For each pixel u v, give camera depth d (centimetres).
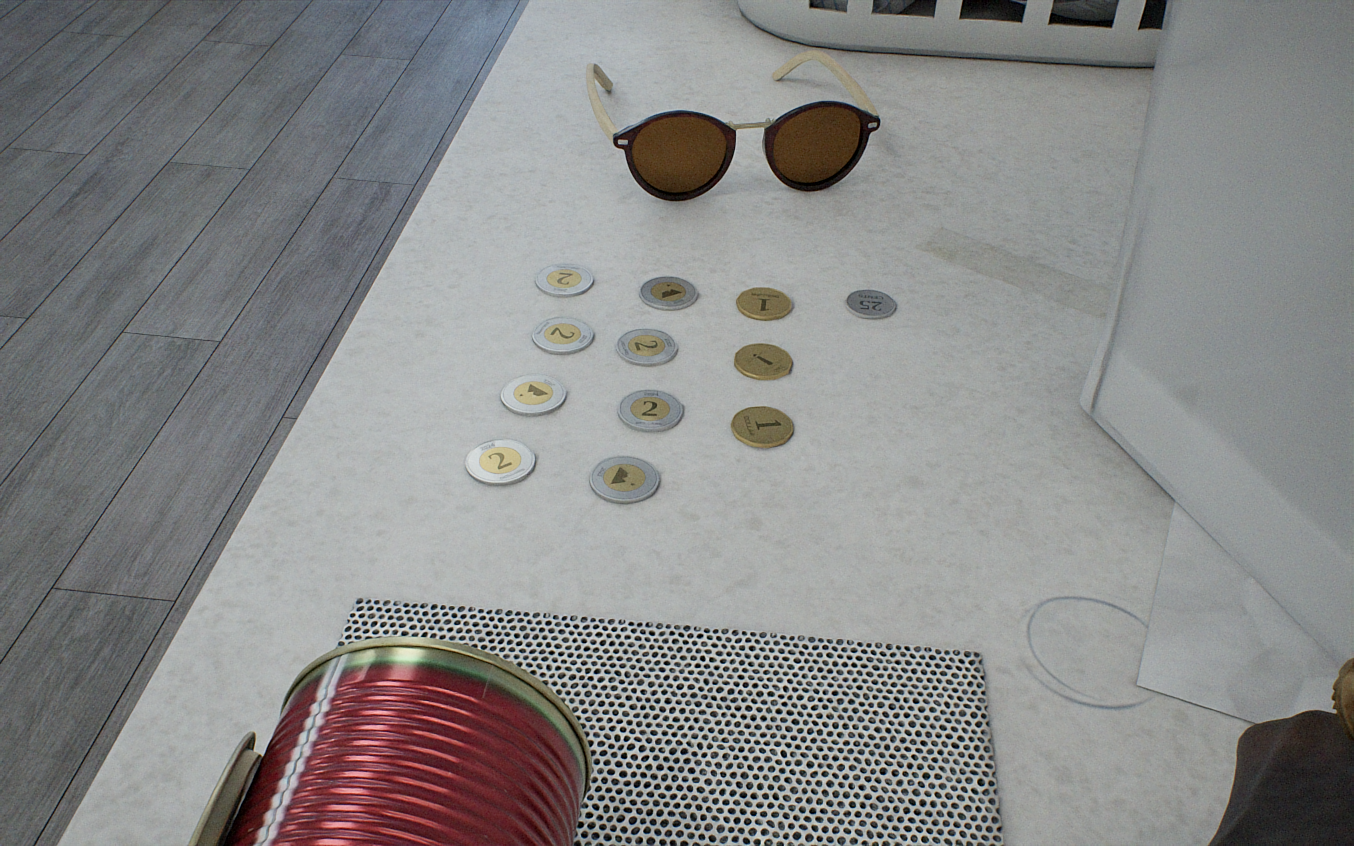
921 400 58.5
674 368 59.9
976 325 63.2
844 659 46.5
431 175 289.6
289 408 225.3
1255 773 34.5
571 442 55.7
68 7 354.6
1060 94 83.2
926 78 84.6
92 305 247.5
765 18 88.6
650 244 68.2
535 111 79.7
